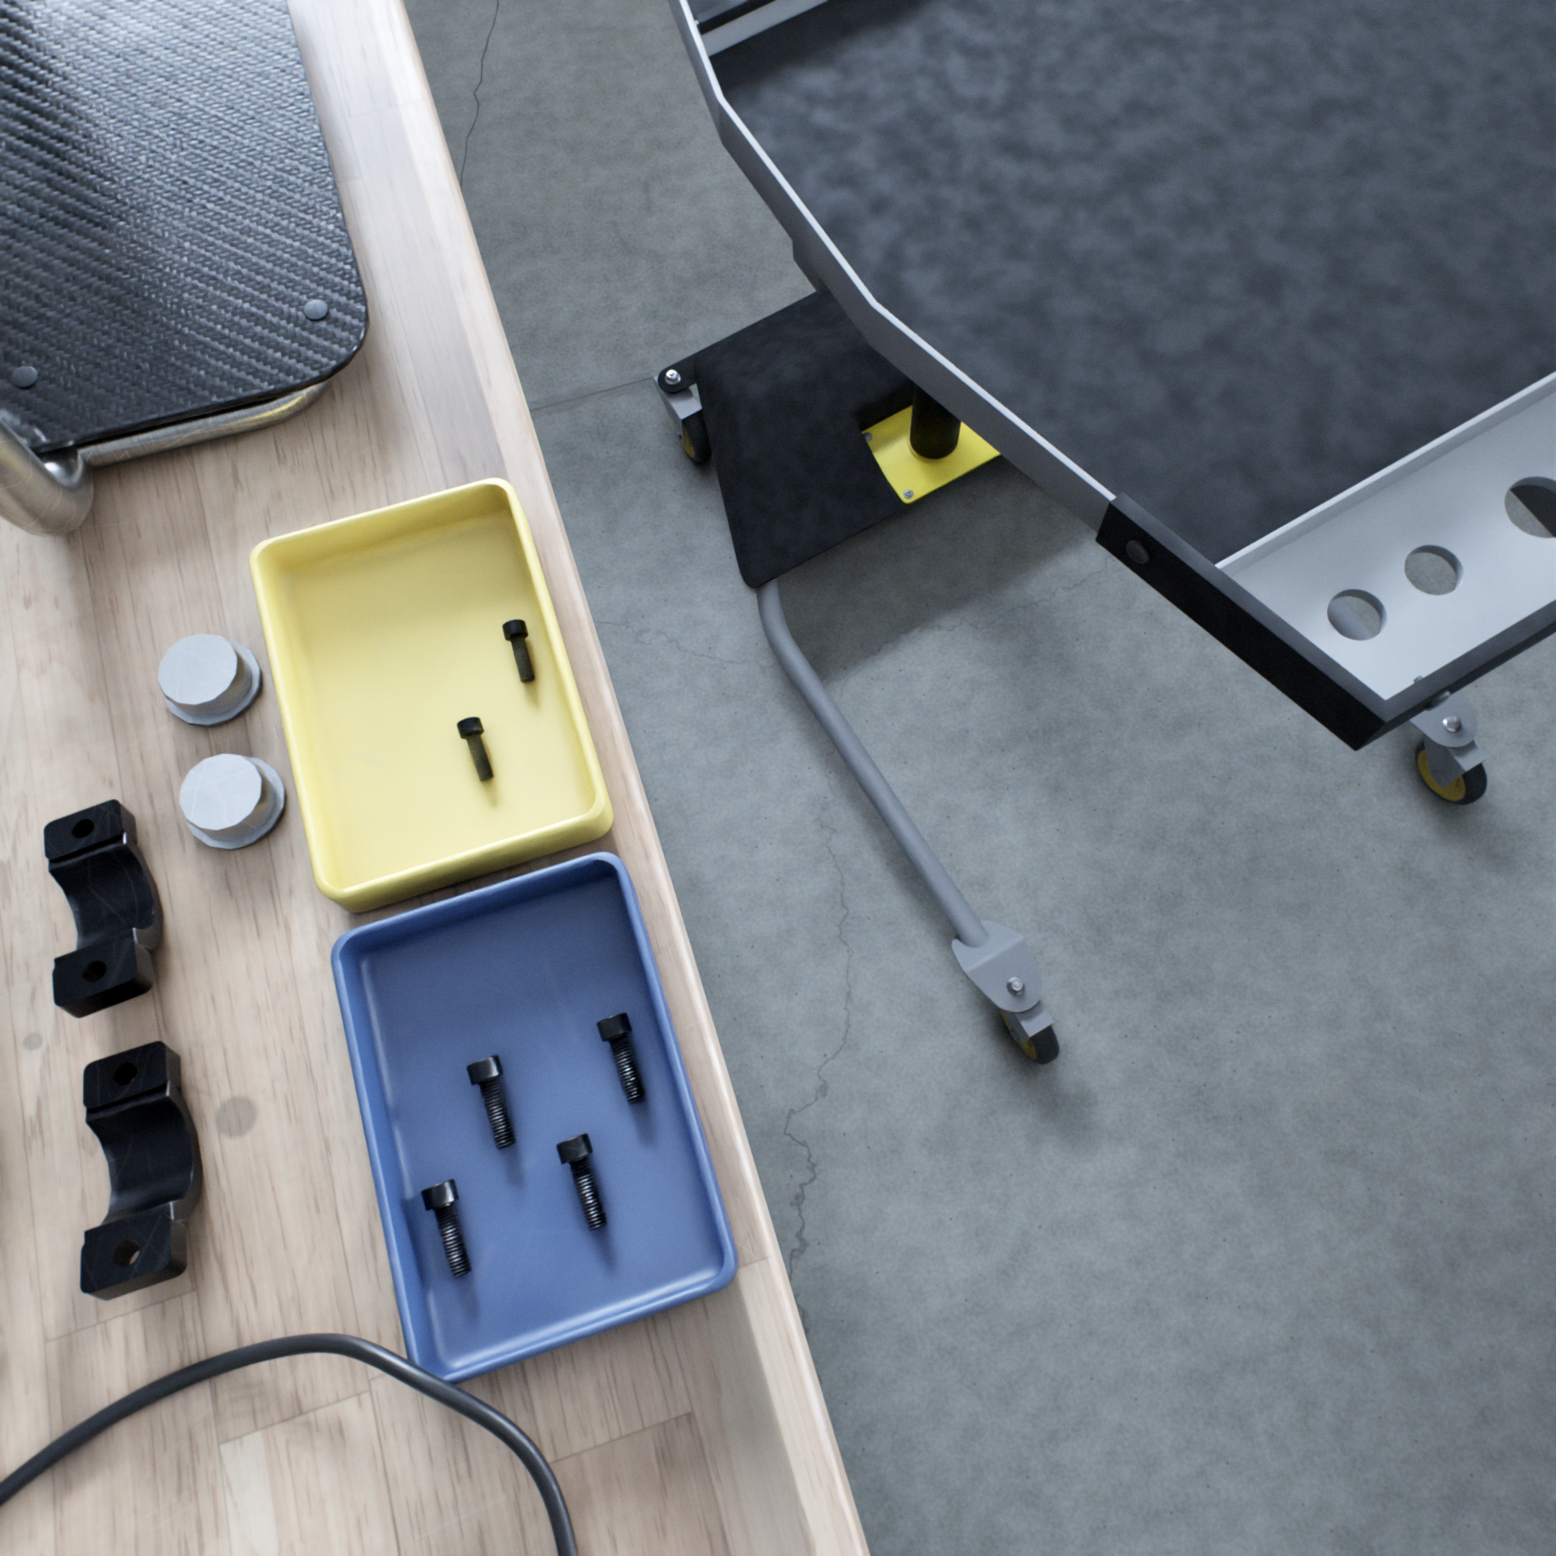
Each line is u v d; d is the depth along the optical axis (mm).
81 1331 381
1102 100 755
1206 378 690
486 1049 402
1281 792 1371
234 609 459
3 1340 381
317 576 460
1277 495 665
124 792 437
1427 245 715
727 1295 379
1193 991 1302
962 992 1307
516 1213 385
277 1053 406
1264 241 719
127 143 502
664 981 411
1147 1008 1298
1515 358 689
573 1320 375
